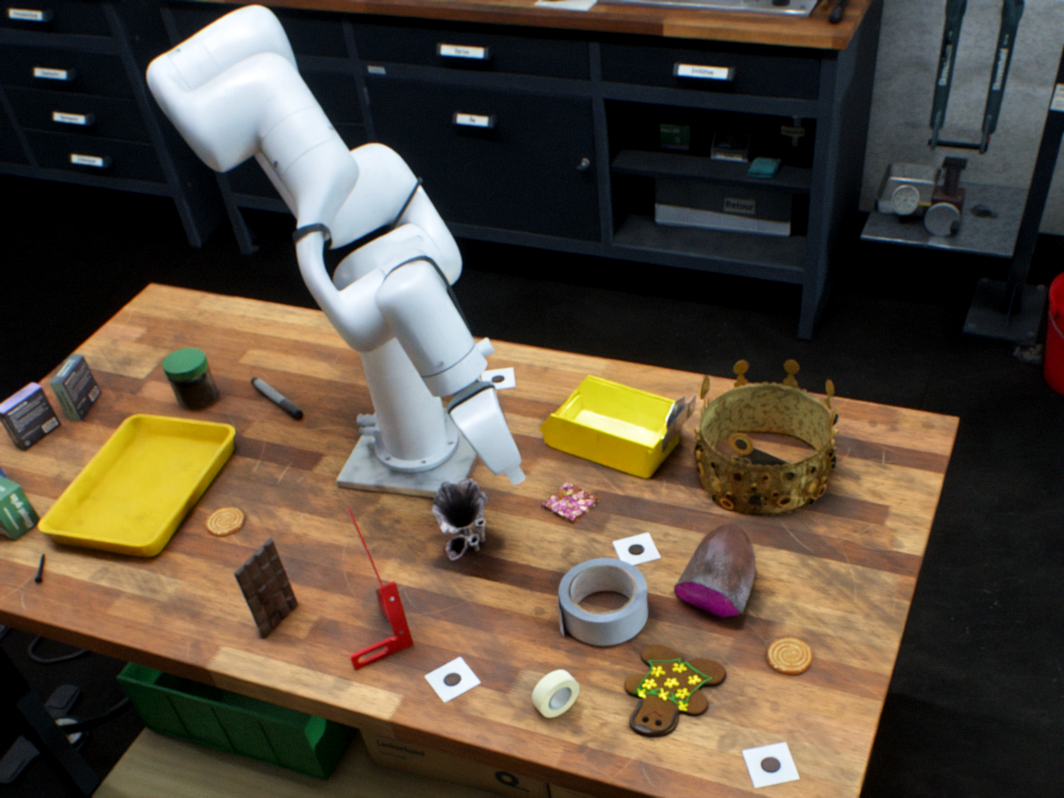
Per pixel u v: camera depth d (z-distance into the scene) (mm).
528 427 1668
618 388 1614
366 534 1538
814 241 2949
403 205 1423
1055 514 2653
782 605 1395
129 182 3691
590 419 1665
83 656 2578
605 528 1511
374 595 1459
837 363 3107
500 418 1226
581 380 1737
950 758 2221
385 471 1602
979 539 2616
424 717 1319
